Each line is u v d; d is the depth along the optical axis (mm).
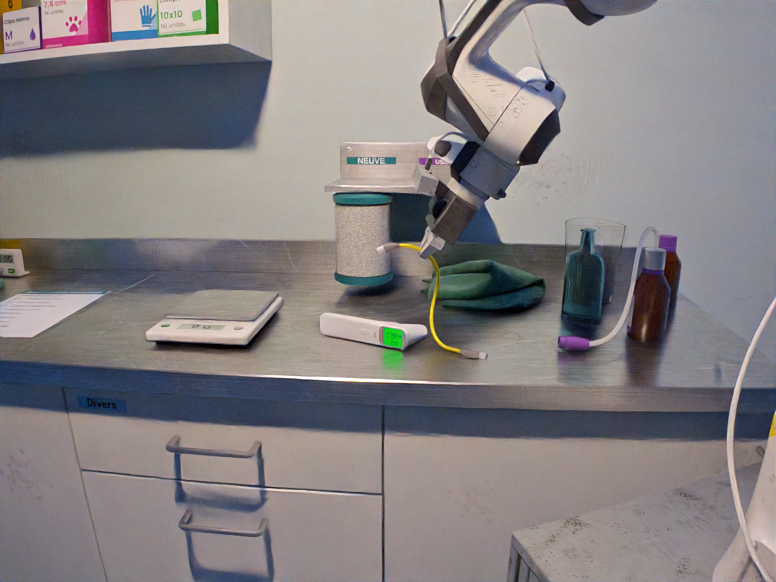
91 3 1020
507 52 1202
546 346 900
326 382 784
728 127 1203
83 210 1372
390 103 1251
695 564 539
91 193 1359
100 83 1283
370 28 1210
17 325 973
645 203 1265
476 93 674
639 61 1183
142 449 863
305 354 865
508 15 610
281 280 1293
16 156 1347
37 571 964
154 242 1361
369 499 854
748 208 1247
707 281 1302
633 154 1238
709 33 1152
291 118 1276
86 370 810
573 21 1172
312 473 849
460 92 672
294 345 901
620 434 794
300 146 1291
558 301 1141
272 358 848
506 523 848
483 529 854
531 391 764
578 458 809
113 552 930
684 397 750
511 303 1075
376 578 896
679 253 1290
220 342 879
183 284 1258
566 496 828
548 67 1203
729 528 589
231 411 831
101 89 1286
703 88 1185
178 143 1309
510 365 826
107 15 1080
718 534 581
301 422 826
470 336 944
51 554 947
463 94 675
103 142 1321
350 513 864
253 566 909
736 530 584
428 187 786
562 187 1271
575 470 815
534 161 711
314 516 870
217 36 970
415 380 777
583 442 801
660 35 1163
